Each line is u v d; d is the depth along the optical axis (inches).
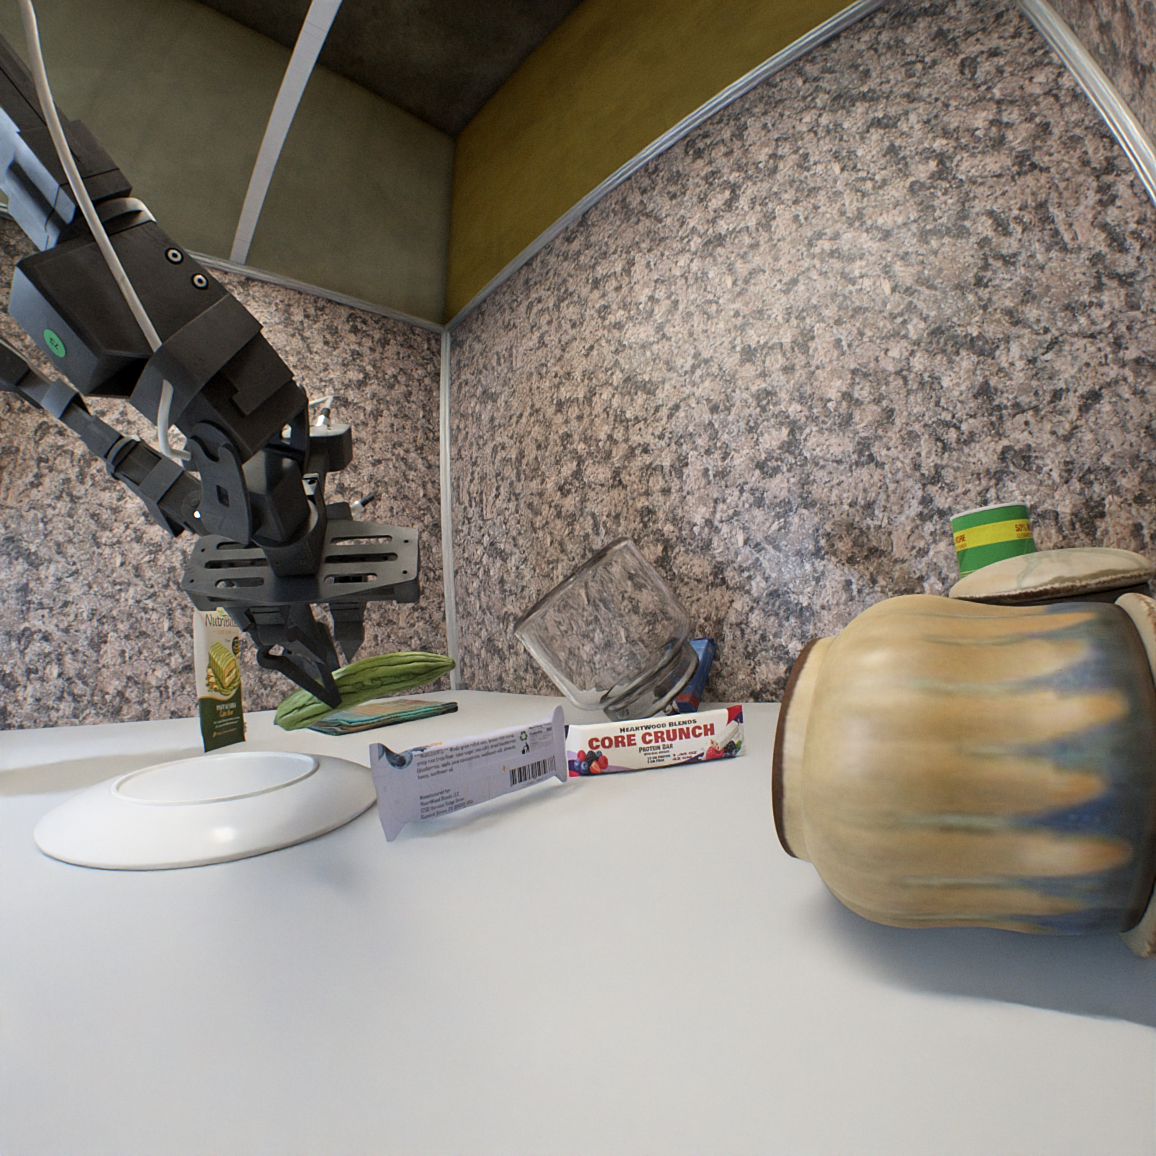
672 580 28.36
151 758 16.40
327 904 6.94
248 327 6.69
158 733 22.15
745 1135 2.69
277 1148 2.46
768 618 23.97
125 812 8.34
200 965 4.75
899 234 18.59
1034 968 3.56
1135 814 2.72
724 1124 2.83
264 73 39.35
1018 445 15.70
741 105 24.33
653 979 5.06
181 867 7.50
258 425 6.95
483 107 57.10
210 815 8.99
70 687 22.95
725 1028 4.03
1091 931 3.06
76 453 24.70
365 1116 2.95
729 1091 3.18
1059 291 13.93
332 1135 2.69
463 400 46.81
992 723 3.85
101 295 4.58
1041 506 15.11
